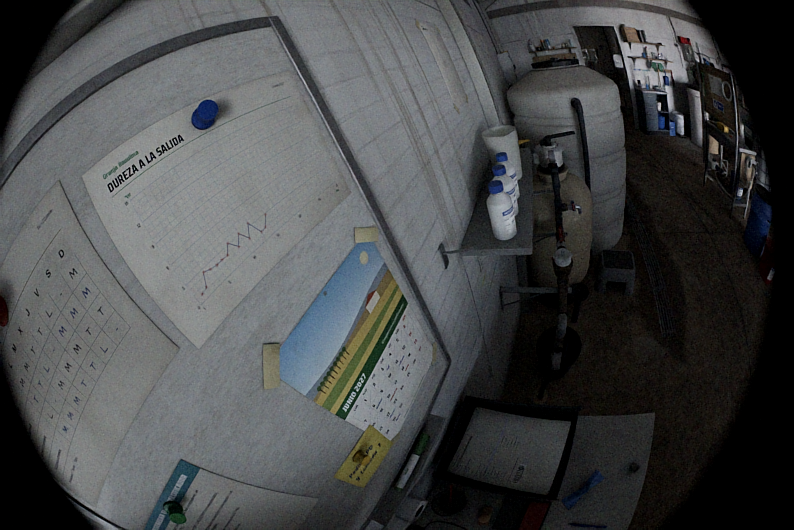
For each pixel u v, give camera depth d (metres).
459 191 0.633
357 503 0.285
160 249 0.139
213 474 0.137
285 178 0.232
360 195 0.320
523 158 0.845
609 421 0.415
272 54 0.205
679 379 0.565
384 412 0.347
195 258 0.163
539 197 1.203
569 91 1.058
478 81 0.906
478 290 0.748
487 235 0.606
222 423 0.162
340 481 0.264
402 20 0.457
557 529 0.243
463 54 0.847
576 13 1.964
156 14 0.090
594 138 1.142
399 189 0.409
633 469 0.228
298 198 0.245
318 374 0.256
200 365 0.158
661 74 1.534
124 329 0.110
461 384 0.654
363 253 0.320
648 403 0.655
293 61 0.224
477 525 0.378
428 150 0.501
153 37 0.101
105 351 0.092
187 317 0.154
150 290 0.131
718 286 0.578
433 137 0.525
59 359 0.052
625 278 1.210
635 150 2.298
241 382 0.186
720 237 0.696
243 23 0.164
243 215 0.198
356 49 0.328
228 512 0.130
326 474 0.247
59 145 0.053
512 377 1.356
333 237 0.283
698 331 0.609
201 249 0.168
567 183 1.116
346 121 0.314
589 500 0.261
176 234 0.150
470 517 0.410
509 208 0.516
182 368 0.145
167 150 0.138
